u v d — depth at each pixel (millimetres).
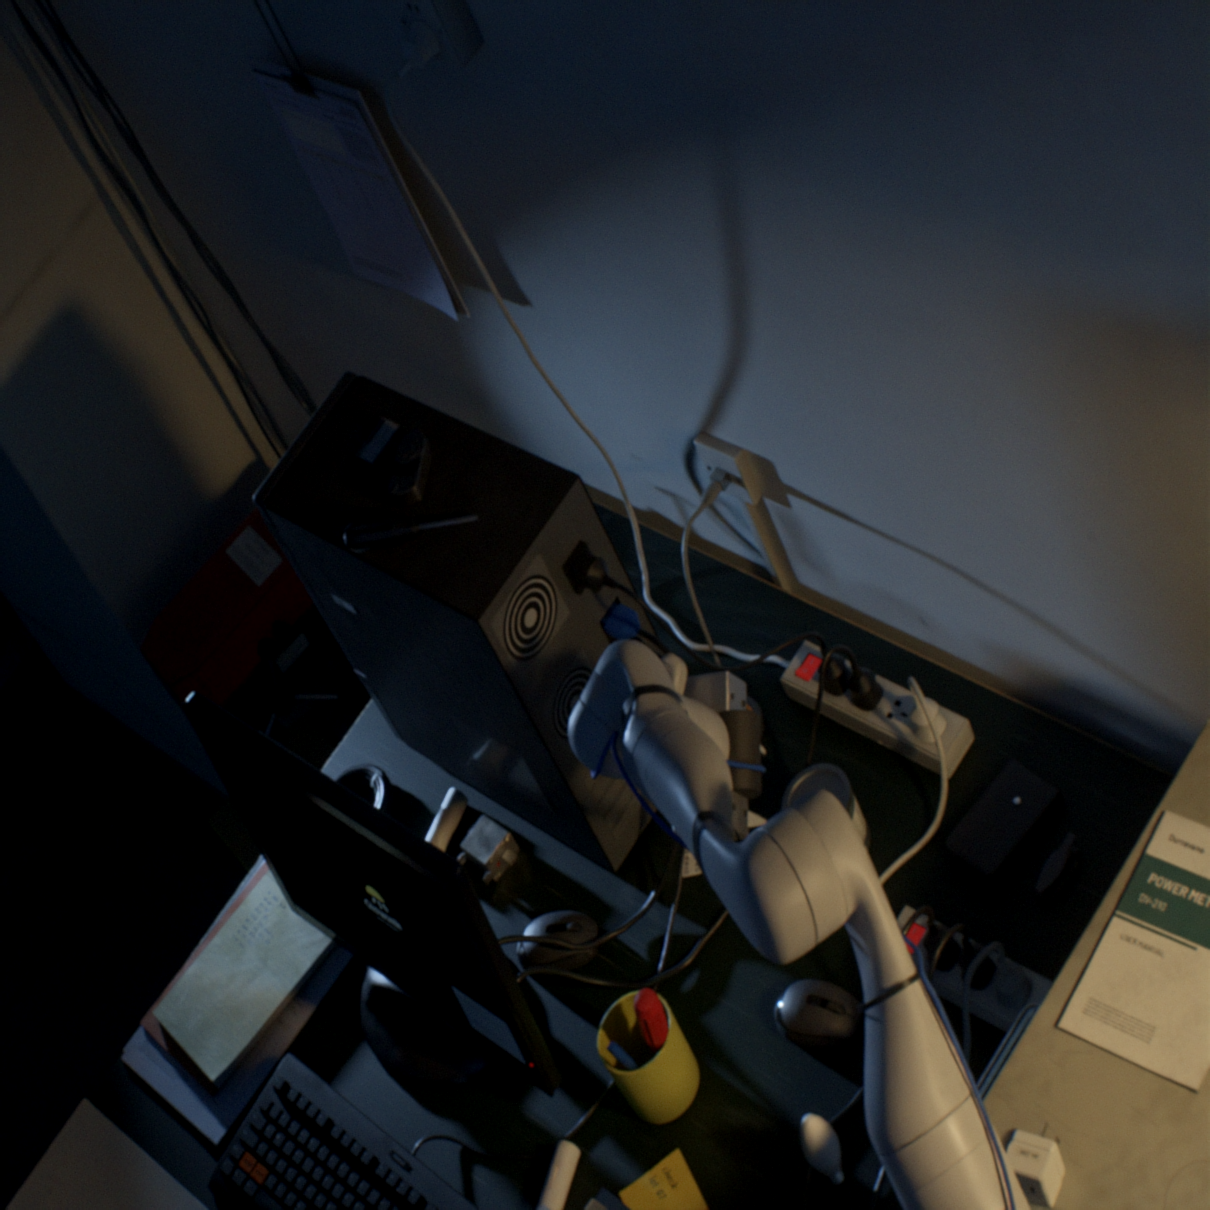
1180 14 1814
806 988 2608
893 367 2483
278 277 3551
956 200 2201
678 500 3084
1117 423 2254
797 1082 2594
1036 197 2108
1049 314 2215
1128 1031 2155
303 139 3051
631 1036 2670
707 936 2745
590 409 3088
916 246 2301
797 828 1973
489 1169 2718
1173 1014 2142
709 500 2882
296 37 2960
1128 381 2195
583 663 2720
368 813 2585
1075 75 1956
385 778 3091
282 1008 2965
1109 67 1918
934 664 2809
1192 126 1892
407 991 2844
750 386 2737
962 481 2538
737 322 2658
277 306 3635
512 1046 2678
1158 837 2247
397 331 3369
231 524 3998
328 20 2867
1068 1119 2141
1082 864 2573
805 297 2516
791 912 1953
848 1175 2504
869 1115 1975
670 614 3042
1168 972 2167
